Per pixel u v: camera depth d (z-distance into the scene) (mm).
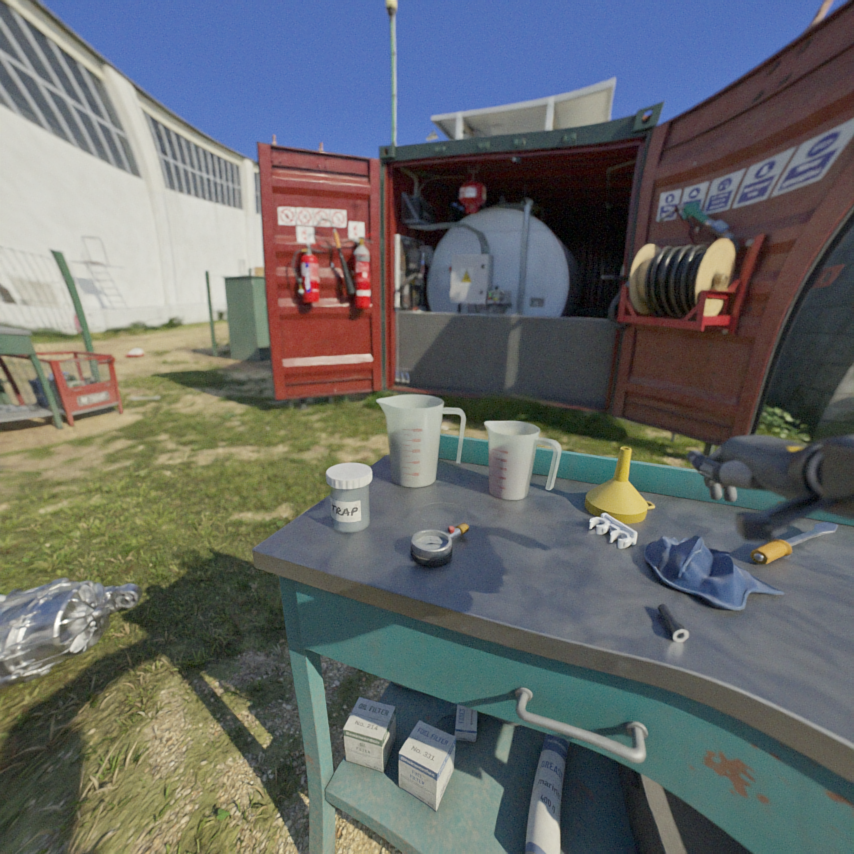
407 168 4579
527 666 548
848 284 3924
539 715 565
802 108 2712
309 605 675
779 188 2759
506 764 924
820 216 2633
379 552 666
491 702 590
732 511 800
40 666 1351
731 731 468
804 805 466
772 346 2814
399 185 4607
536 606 555
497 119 3934
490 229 4814
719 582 555
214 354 8107
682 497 856
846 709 446
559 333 4271
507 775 903
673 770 510
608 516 739
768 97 2812
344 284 4288
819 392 3789
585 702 530
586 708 532
